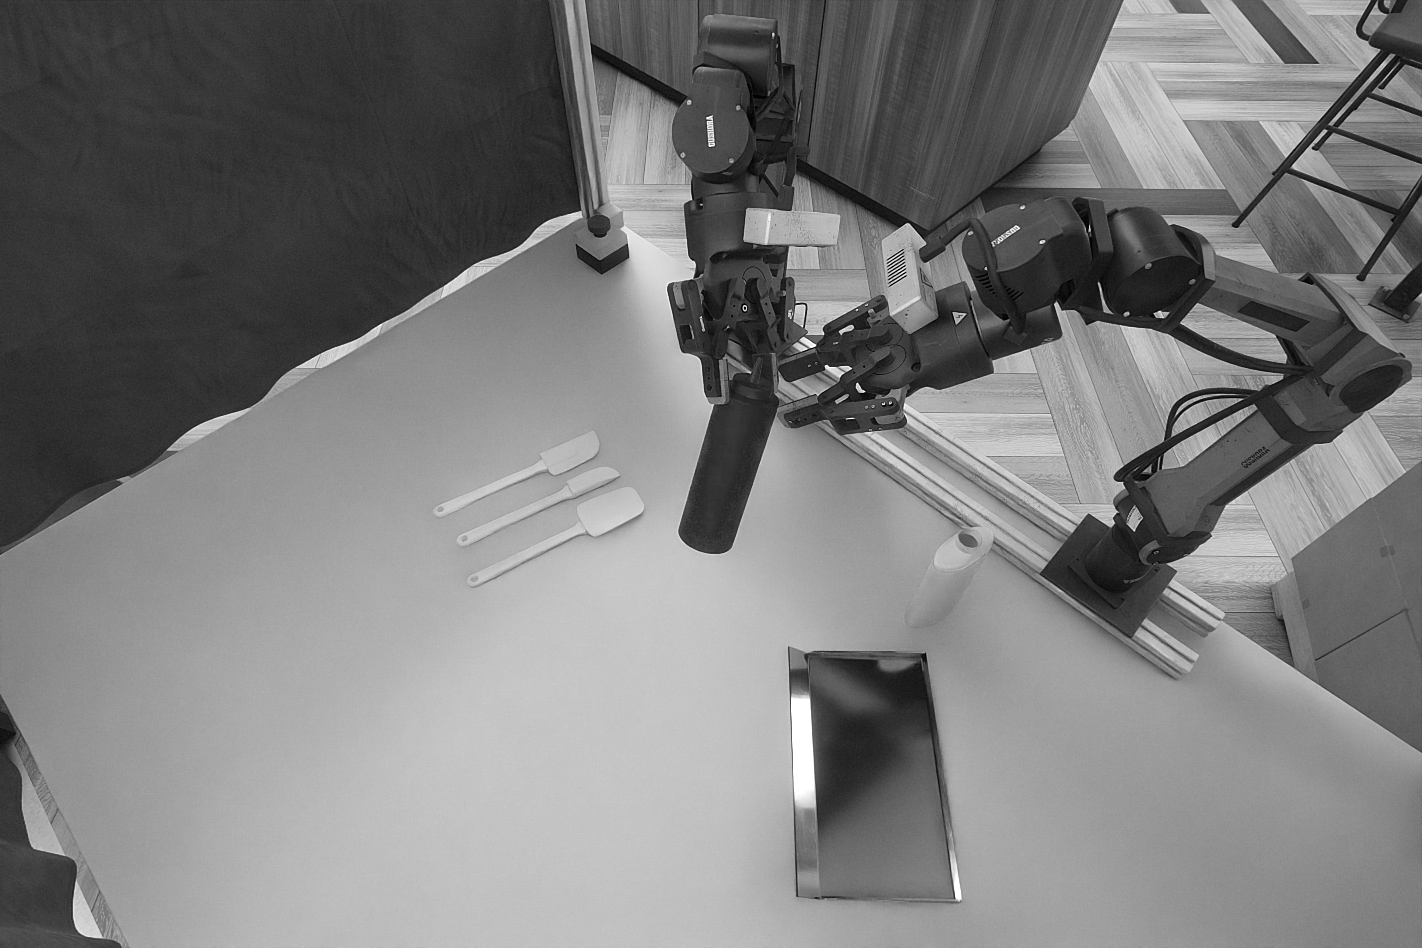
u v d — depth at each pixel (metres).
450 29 1.084
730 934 0.785
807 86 2.490
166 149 0.925
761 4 2.431
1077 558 0.997
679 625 0.981
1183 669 0.923
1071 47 2.422
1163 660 0.946
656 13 2.791
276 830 0.837
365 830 0.838
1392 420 2.166
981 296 0.546
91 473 1.079
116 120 0.871
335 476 1.110
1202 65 3.308
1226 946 0.783
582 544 1.048
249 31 0.909
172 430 1.132
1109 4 2.437
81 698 0.919
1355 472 2.060
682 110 0.561
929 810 0.853
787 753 0.890
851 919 0.793
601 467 1.112
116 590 1.002
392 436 1.153
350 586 1.008
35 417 0.982
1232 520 1.968
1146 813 0.855
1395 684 1.408
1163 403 2.195
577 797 0.860
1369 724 0.915
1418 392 2.228
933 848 0.831
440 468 1.119
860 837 0.837
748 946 0.779
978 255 0.519
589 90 1.252
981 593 1.010
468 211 1.301
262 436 1.151
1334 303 0.602
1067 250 0.505
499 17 1.142
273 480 1.105
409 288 1.290
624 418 1.177
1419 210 2.729
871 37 2.218
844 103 2.423
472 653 0.956
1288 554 1.912
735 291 0.634
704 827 0.843
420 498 1.089
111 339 1.001
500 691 0.929
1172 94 3.168
